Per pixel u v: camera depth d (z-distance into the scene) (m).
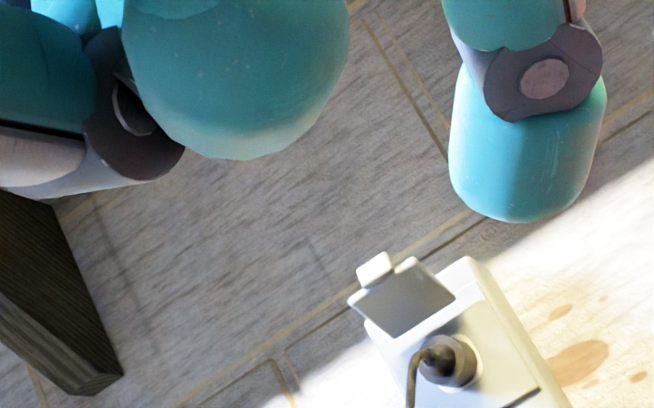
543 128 0.145
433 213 0.827
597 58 0.141
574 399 0.756
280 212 0.883
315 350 0.844
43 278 0.891
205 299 0.895
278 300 0.867
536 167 0.150
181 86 0.092
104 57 0.117
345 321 0.839
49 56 0.111
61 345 0.860
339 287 0.847
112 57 0.118
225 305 0.886
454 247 0.814
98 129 0.115
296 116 0.096
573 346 0.761
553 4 0.134
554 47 0.138
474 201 0.159
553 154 0.148
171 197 0.930
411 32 0.868
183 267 0.910
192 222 0.916
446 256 0.816
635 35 0.792
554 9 0.134
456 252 0.813
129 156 0.118
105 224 0.952
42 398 0.941
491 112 0.144
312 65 0.093
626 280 0.758
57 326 0.866
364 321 0.832
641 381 0.740
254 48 0.091
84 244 0.957
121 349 0.918
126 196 0.949
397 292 0.712
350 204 0.858
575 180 0.154
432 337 0.718
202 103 0.093
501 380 0.724
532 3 0.132
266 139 0.099
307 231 0.869
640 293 0.752
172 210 0.926
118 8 0.119
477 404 0.728
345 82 0.883
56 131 0.111
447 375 0.709
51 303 0.879
